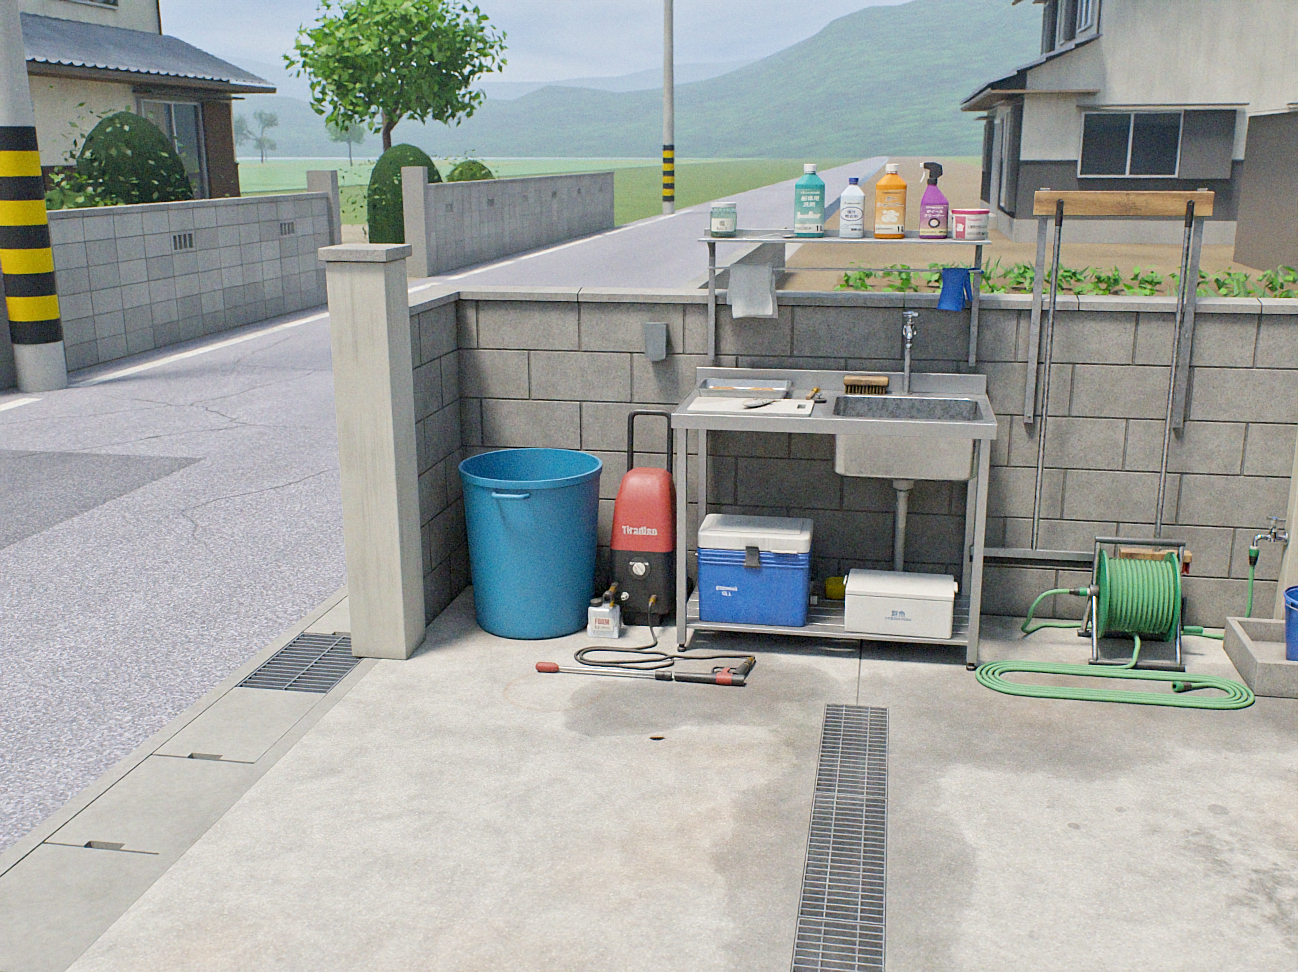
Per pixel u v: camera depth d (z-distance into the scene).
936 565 4.827
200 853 3.213
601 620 4.609
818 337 4.691
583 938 2.861
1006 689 4.140
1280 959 2.781
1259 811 3.403
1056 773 3.614
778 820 3.364
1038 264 4.470
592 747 3.779
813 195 4.465
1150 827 3.324
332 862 3.171
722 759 3.702
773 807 3.431
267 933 2.883
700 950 2.817
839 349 4.689
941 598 4.301
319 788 3.540
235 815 3.397
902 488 4.412
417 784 3.561
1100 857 3.184
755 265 4.582
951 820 3.361
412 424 4.387
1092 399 4.574
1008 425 4.649
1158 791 3.511
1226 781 3.565
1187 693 4.143
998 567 4.790
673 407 4.855
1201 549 4.639
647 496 4.642
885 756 3.737
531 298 4.831
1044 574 4.764
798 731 3.880
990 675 4.250
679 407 4.385
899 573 4.520
